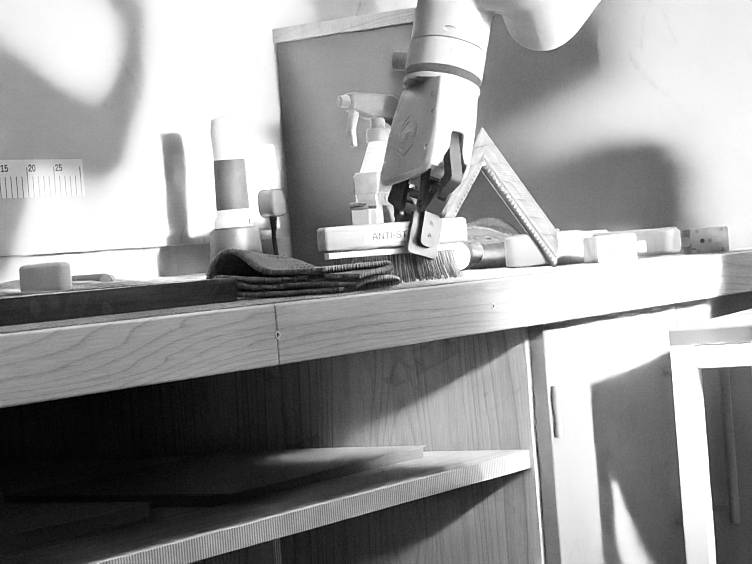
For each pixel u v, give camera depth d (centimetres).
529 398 201.2
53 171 250.2
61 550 154.8
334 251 194.1
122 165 261.3
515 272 209.7
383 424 210.1
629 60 265.4
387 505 179.2
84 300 157.9
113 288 161.0
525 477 201.9
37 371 135.8
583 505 205.2
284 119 293.9
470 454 201.2
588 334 208.4
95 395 229.8
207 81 277.5
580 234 236.8
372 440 210.9
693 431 200.4
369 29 285.7
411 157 197.5
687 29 261.0
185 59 273.7
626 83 265.8
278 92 294.6
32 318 152.6
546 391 200.6
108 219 258.4
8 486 205.8
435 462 196.4
